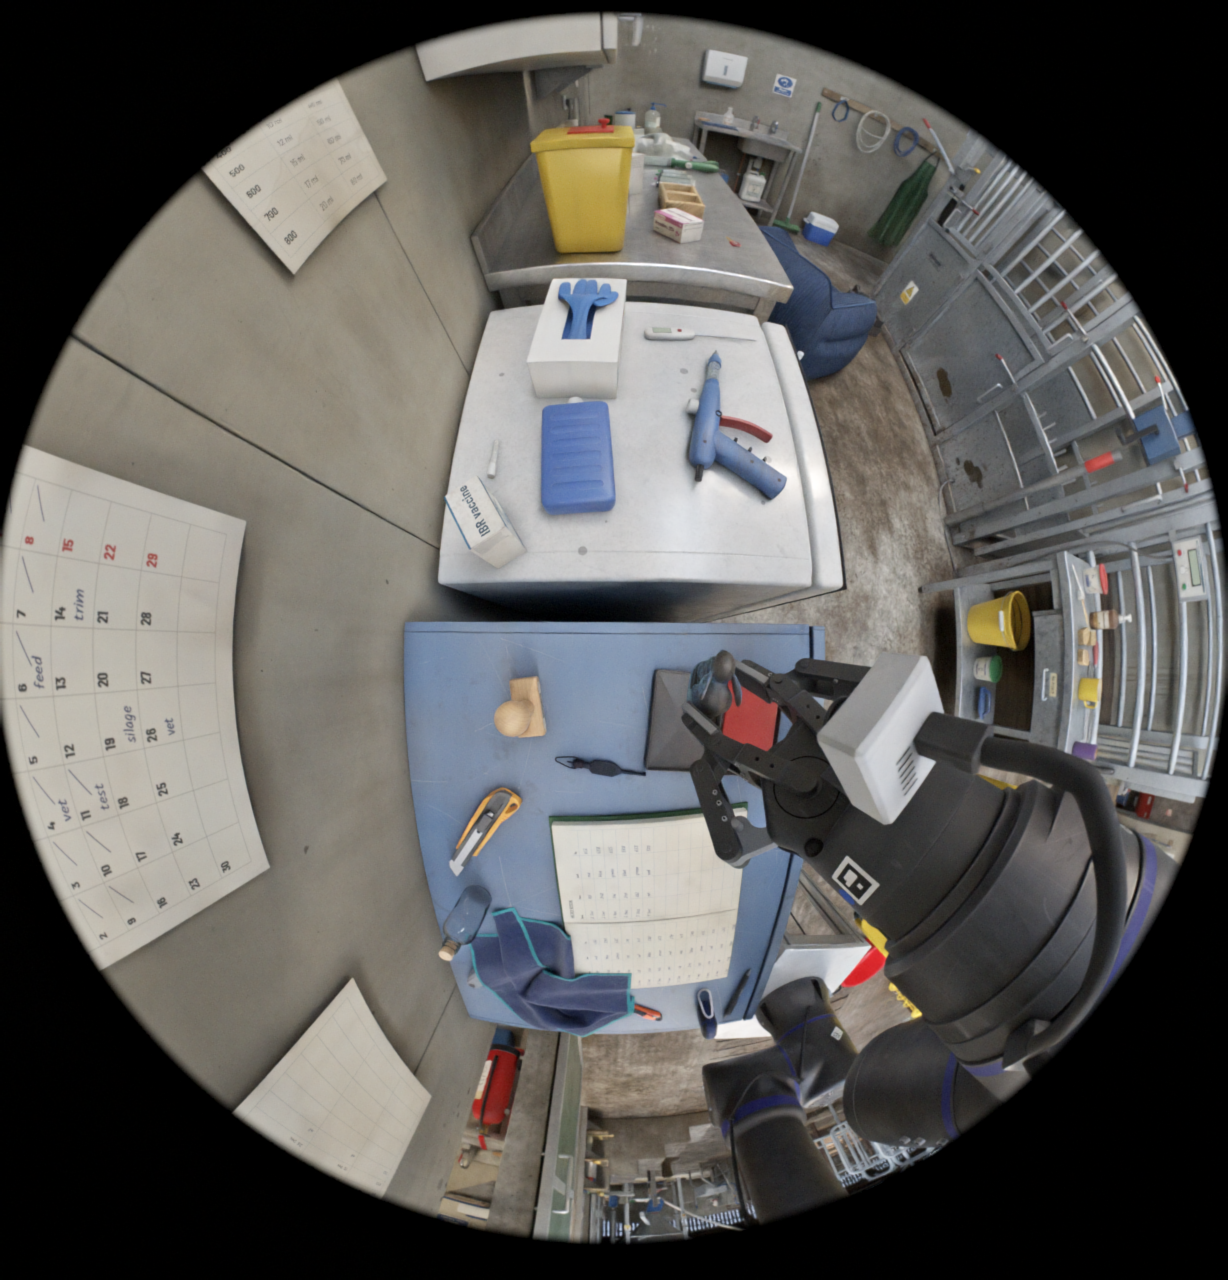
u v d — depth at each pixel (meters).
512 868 0.305
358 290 0.152
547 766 0.312
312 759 0.181
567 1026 0.254
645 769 0.312
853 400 1.291
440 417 0.353
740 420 0.362
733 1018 0.285
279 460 0.144
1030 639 0.795
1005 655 0.938
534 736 0.314
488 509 0.291
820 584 0.381
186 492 0.080
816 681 0.171
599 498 0.345
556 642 0.319
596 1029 0.284
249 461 0.118
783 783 0.121
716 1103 0.192
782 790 0.126
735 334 0.397
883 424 1.285
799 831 0.107
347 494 0.219
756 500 0.379
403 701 0.317
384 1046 0.118
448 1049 0.203
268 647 0.151
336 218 0.081
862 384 1.301
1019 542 0.818
